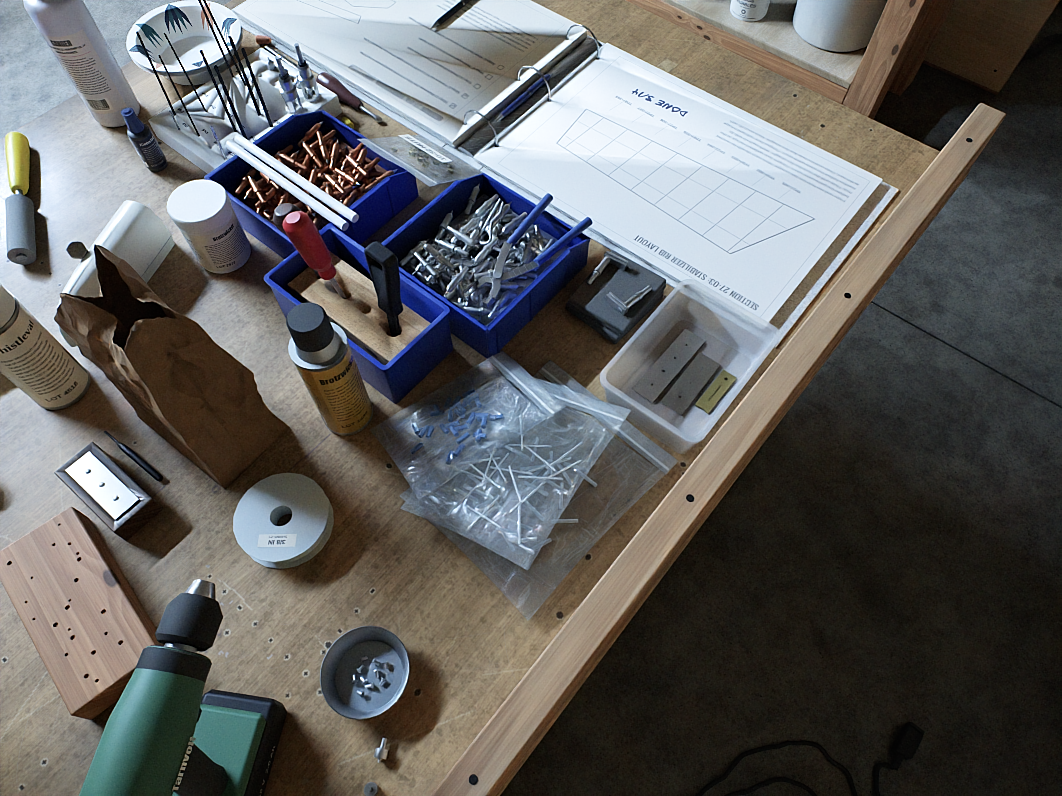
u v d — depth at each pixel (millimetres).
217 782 644
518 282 981
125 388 803
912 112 2483
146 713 542
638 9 1289
